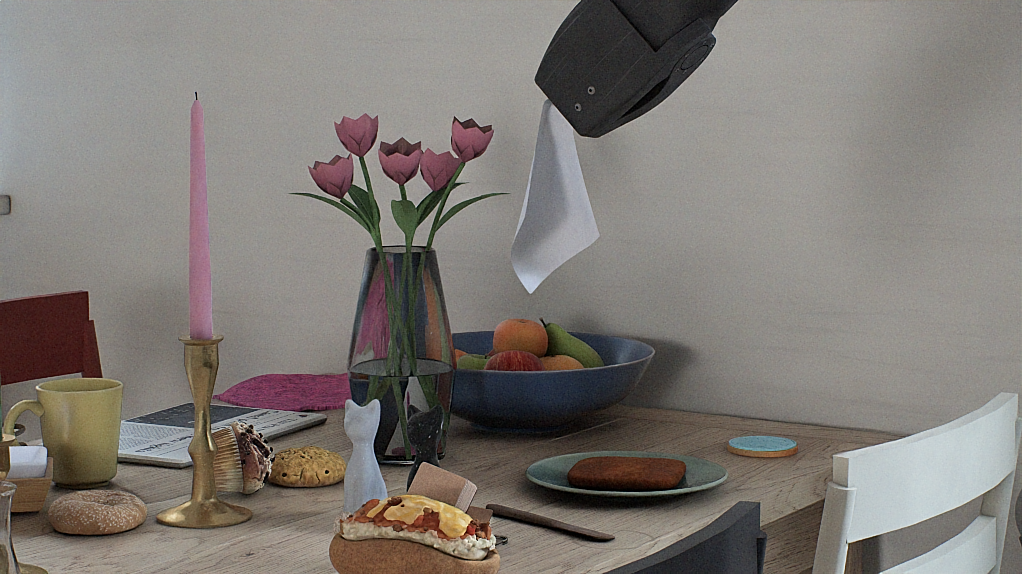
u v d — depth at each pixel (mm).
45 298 2794
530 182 1696
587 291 2764
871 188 2551
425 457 2080
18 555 1996
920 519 1979
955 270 2508
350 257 2951
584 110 1696
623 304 2739
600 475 2219
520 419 2499
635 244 2721
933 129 2504
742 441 2449
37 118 3220
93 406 2240
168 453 2390
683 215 2682
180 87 3073
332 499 2214
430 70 2852
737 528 1671
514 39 2781
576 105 1698
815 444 2480
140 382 3169
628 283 2732
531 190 1747
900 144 2527
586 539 2051
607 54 1681
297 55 2961
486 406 2478
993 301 2488
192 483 2132
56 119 3200
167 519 2111
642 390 2738
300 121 2970
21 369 2775
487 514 1918
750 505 1719
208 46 3039
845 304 2583
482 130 2361
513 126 2796
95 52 3148
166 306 3129
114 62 3131
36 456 2210
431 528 1829
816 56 2569
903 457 1948
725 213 2652
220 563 1967
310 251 2985
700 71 2650
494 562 1833
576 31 1692
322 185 2332
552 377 2451
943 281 2517
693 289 2686
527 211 1749
